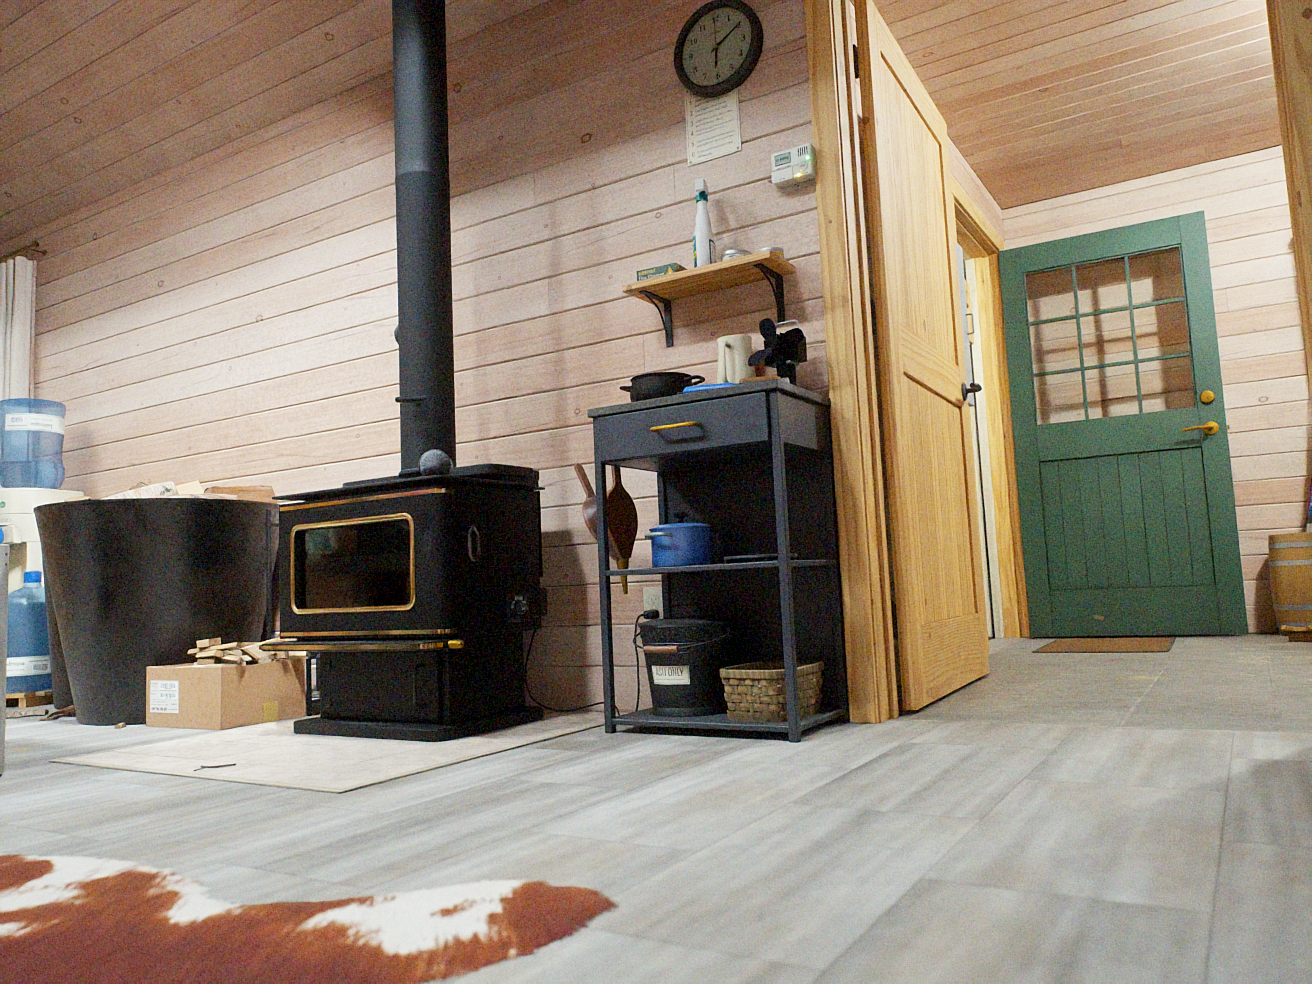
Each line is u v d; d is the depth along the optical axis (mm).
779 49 2643
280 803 1754
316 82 3577
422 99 2775
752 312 2642
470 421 3155
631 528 2608
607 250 2907
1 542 3963
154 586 3008
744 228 2670
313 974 938
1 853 1481
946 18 3497
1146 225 4779
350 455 3447
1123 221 5053
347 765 2091
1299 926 955
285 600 2653
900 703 2719
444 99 2831
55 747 2608
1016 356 5044
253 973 947
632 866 1261
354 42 3389
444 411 2709
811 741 2158
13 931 1104
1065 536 4880
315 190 3637
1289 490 4600
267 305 3747
